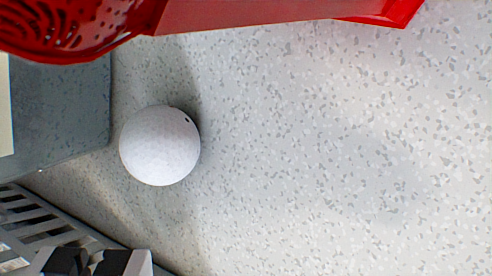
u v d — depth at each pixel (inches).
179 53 10.98
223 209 11.15
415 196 8.24
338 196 9.20
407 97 7.97
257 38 9.58
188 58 10.84
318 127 9.16
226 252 11.40
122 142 10.22
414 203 8.28
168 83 11.40
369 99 8.40
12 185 17.11
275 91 9.59
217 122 10.70
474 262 7.81
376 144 8.50
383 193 8.61
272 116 9.76
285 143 9.70
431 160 7.94
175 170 10.17
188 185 11.71
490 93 7.14
